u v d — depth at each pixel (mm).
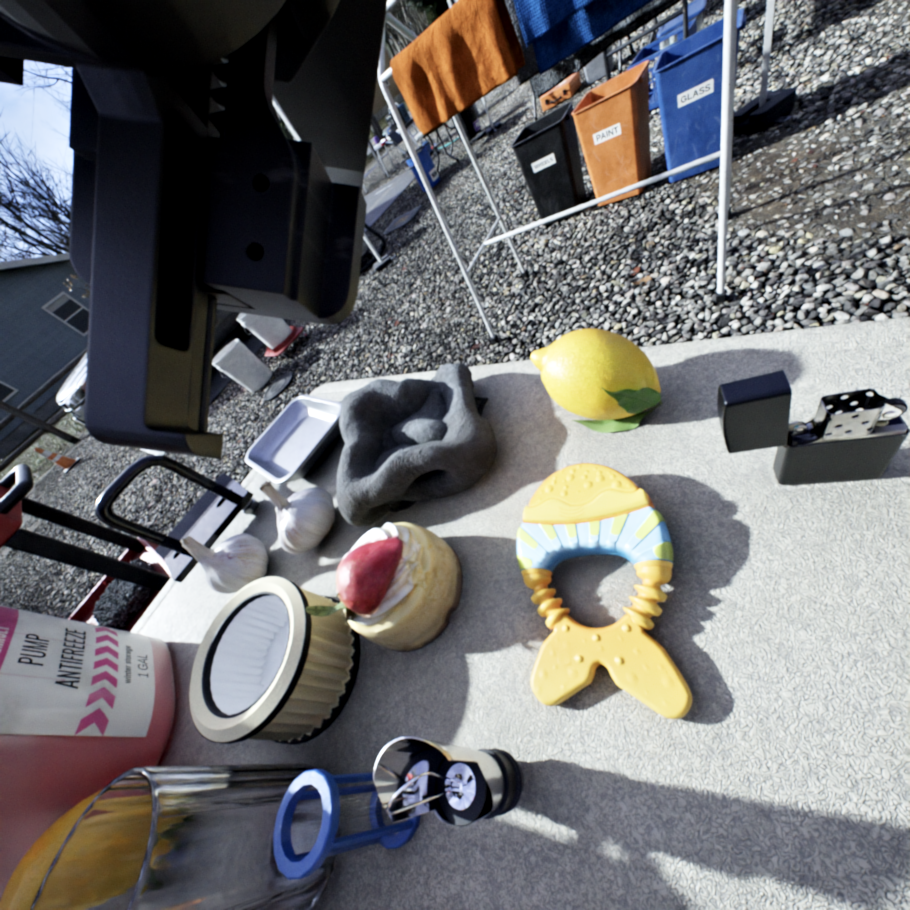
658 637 172
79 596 2479
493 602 221
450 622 228
